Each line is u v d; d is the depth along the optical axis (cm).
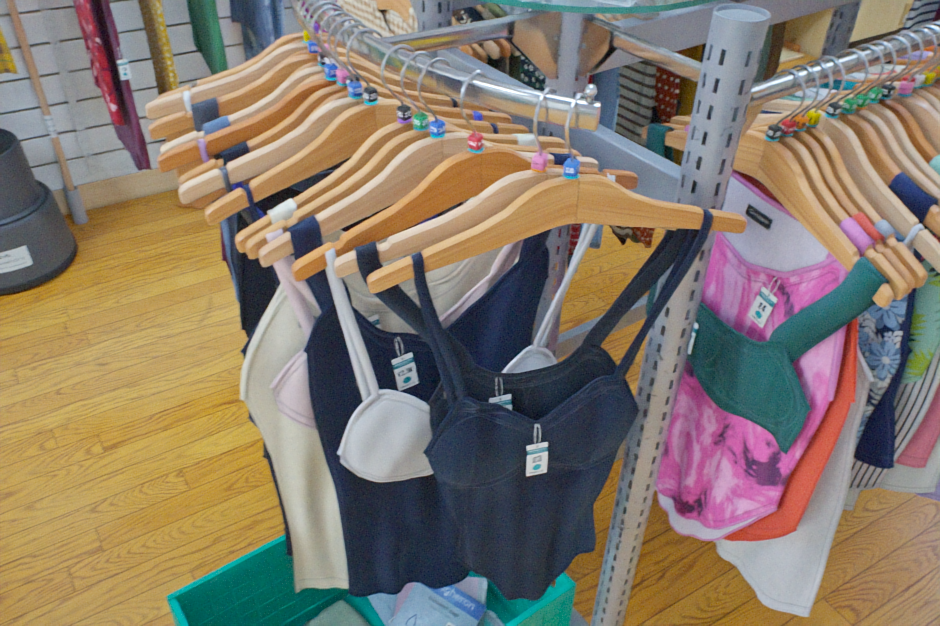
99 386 228.0
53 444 210.7
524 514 116.1
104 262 275.8
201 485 200.9
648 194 102.8
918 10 192.4
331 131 97.1
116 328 248.3
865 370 113.3
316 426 110.1
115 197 305.1
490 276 109.4
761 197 108.3
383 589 135.7
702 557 187.3
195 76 297.5
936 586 183.0
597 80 175.6
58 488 199.5
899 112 109.9
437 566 138.9
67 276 269.0
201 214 301.6
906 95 111.3
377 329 102.1
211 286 266.3
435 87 86.4
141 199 309.2
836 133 105.8
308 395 106.0
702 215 91.3
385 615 171.0
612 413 106.8
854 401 107.1
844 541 191.8
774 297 110.9
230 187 97.5
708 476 136.3
